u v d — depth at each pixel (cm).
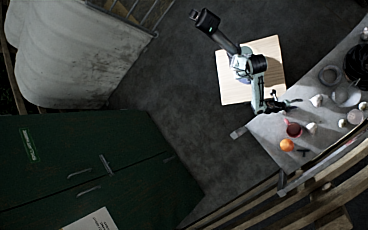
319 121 99.8
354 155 79.1
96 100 285.1
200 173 224.2
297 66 166.0
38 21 172.8
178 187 194.5
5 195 90.8
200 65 215.4
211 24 60.7
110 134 181.3
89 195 127.5
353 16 137.1
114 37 213.5
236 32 192.3
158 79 246.8
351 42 88.2
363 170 63.0
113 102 294.0
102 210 126.4
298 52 164.6
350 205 147.2
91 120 176.7
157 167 194.0
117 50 230.7
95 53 216.0
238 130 104.3
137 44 242.8
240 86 124.7
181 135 234.3
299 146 105.9
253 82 72.3
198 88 218.5
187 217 237.6
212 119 212.1
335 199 63.4
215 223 149.8
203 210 225.2
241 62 81.2
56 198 110.9
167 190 181.3
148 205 155.1
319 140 100.2
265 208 105.5
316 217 66.9
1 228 77.6
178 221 163.9
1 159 101.3
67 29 176.4
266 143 115.4
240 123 196.6
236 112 198.0
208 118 214.5
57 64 200.1
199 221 191.5
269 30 175.8
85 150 150.4
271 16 173.7
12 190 95.5
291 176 121.2
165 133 246.7
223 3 196.6
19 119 126.7
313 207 70.1
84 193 126.0
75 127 158.6
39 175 112.7
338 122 94.7
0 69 287.0
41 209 100.5
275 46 112.0
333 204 63.7
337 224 58.2
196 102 220.9
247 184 196.6
